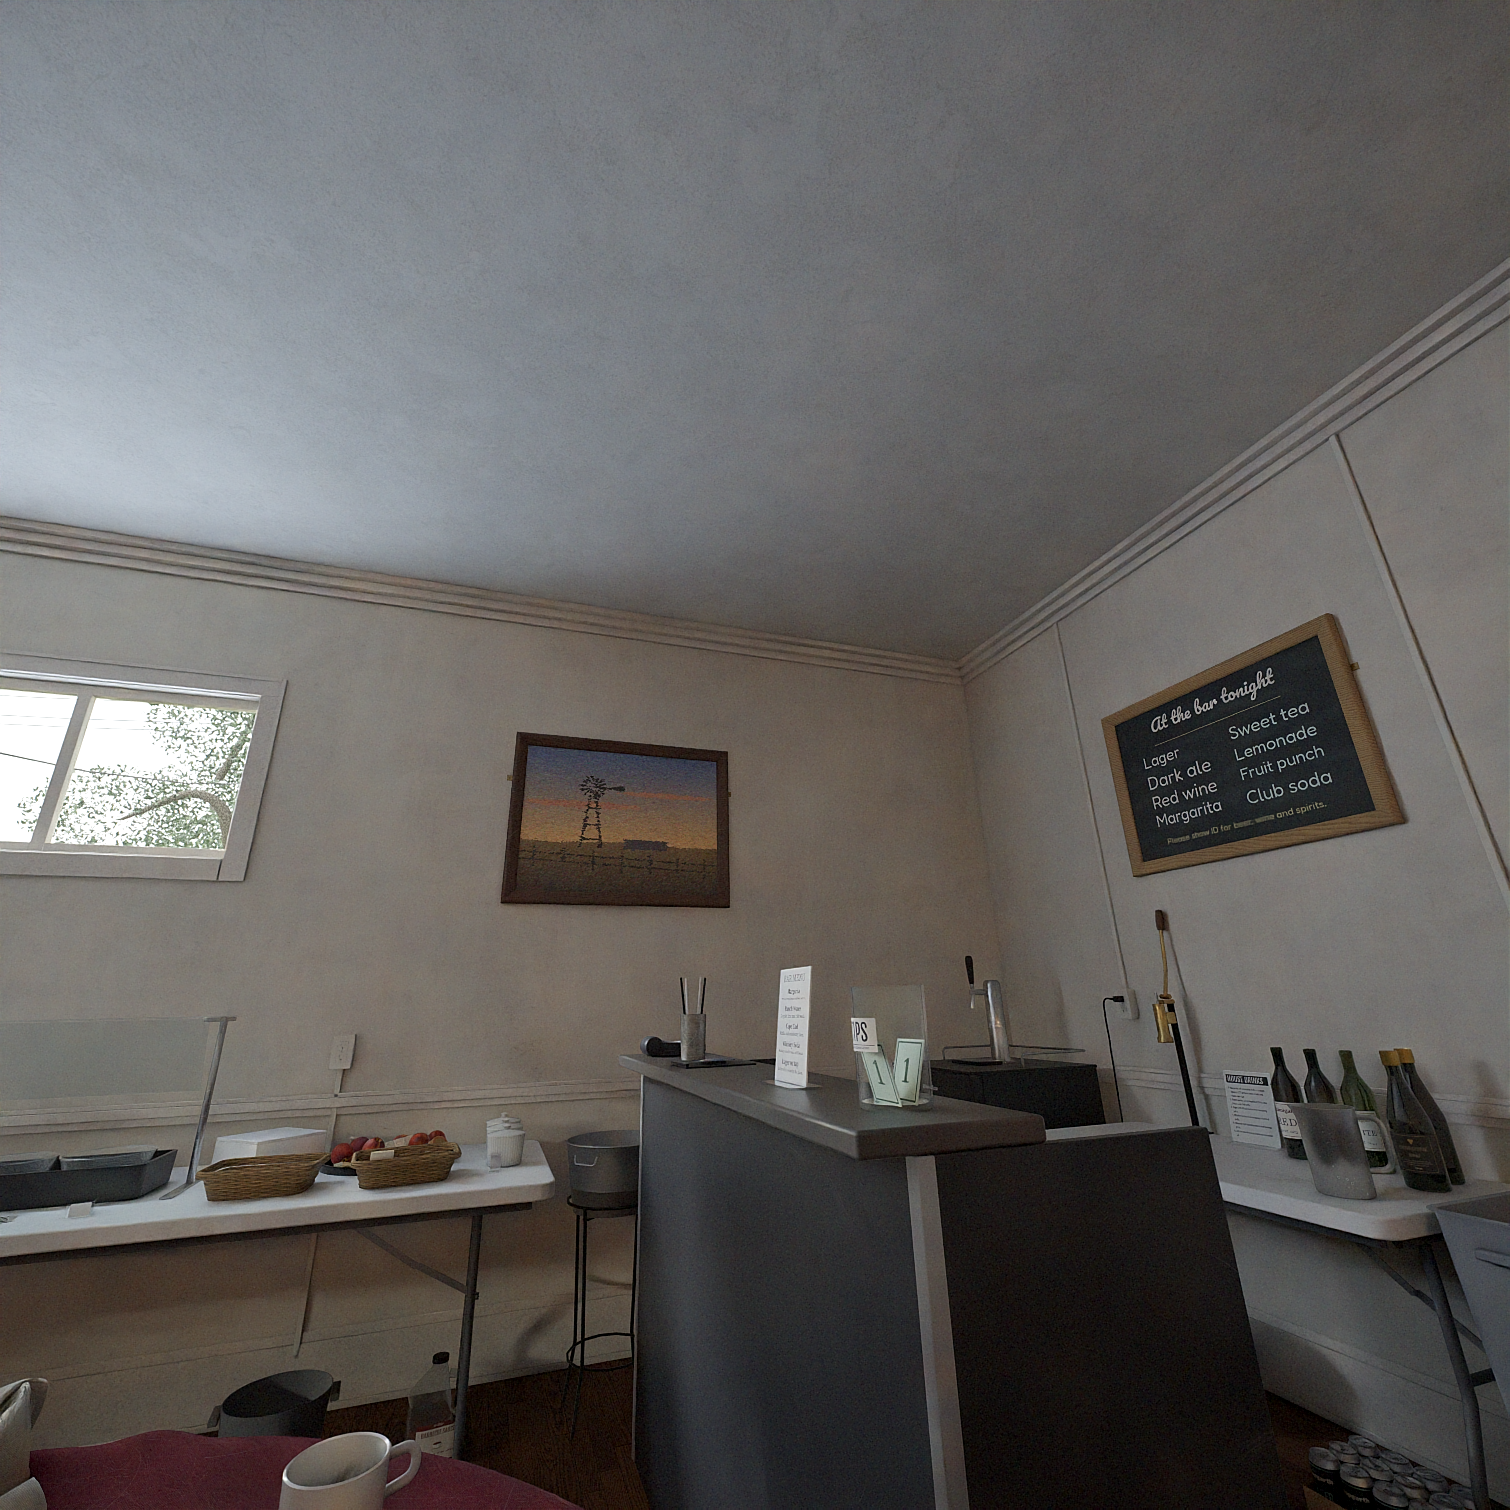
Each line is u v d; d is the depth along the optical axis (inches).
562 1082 111.25
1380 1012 83.02
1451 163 66.99
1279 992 93.76
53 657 107.54
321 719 117.75
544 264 74.22
